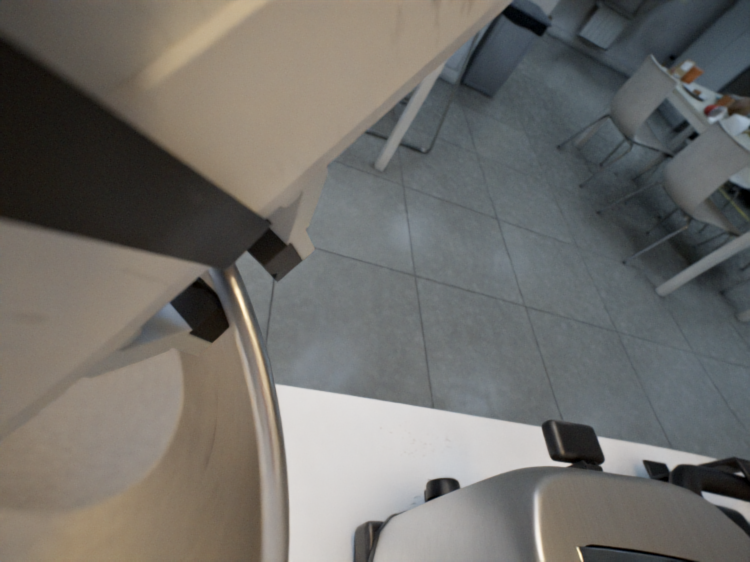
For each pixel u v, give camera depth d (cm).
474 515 23.5
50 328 6.2
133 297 7.0
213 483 20.1
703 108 300.9
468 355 177.8
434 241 213.5
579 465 26.7
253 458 16.3
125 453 23.9
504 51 334.0
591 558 20.4
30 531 23.7
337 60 6.7
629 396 207.4
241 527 16.4
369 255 187.4
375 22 6.8
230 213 6.7
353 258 182.0
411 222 214.5
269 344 141.8
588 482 23.1
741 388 254.6
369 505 36.7
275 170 7.4
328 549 33.5
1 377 6.3
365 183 217.0
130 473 23.9
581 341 216.8
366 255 186.5
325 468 36.9
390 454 40.2
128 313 7.2
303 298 158.5
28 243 5.1
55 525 23.8
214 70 5.3
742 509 56.7
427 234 214.4
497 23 318.7
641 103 299.2
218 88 5.5
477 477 42.8
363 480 37.7
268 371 10.6
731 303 321.0
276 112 6.5
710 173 252.4
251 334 10.5
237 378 18.4
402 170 238.9
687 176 263.4
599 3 561.8
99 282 6.3
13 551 23.3
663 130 550.3
